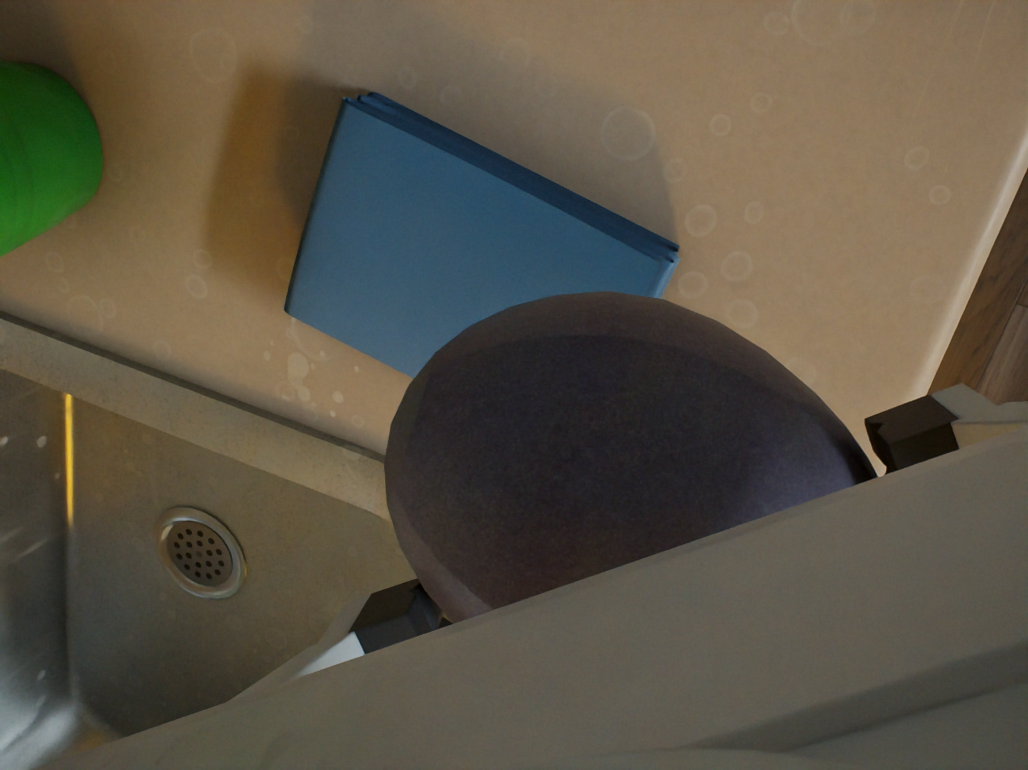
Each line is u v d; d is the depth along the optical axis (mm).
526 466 125
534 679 86
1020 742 59
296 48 263
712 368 132
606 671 82
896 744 64
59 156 275
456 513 129
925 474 94
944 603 72
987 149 220
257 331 304
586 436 124
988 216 226
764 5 223
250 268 296
